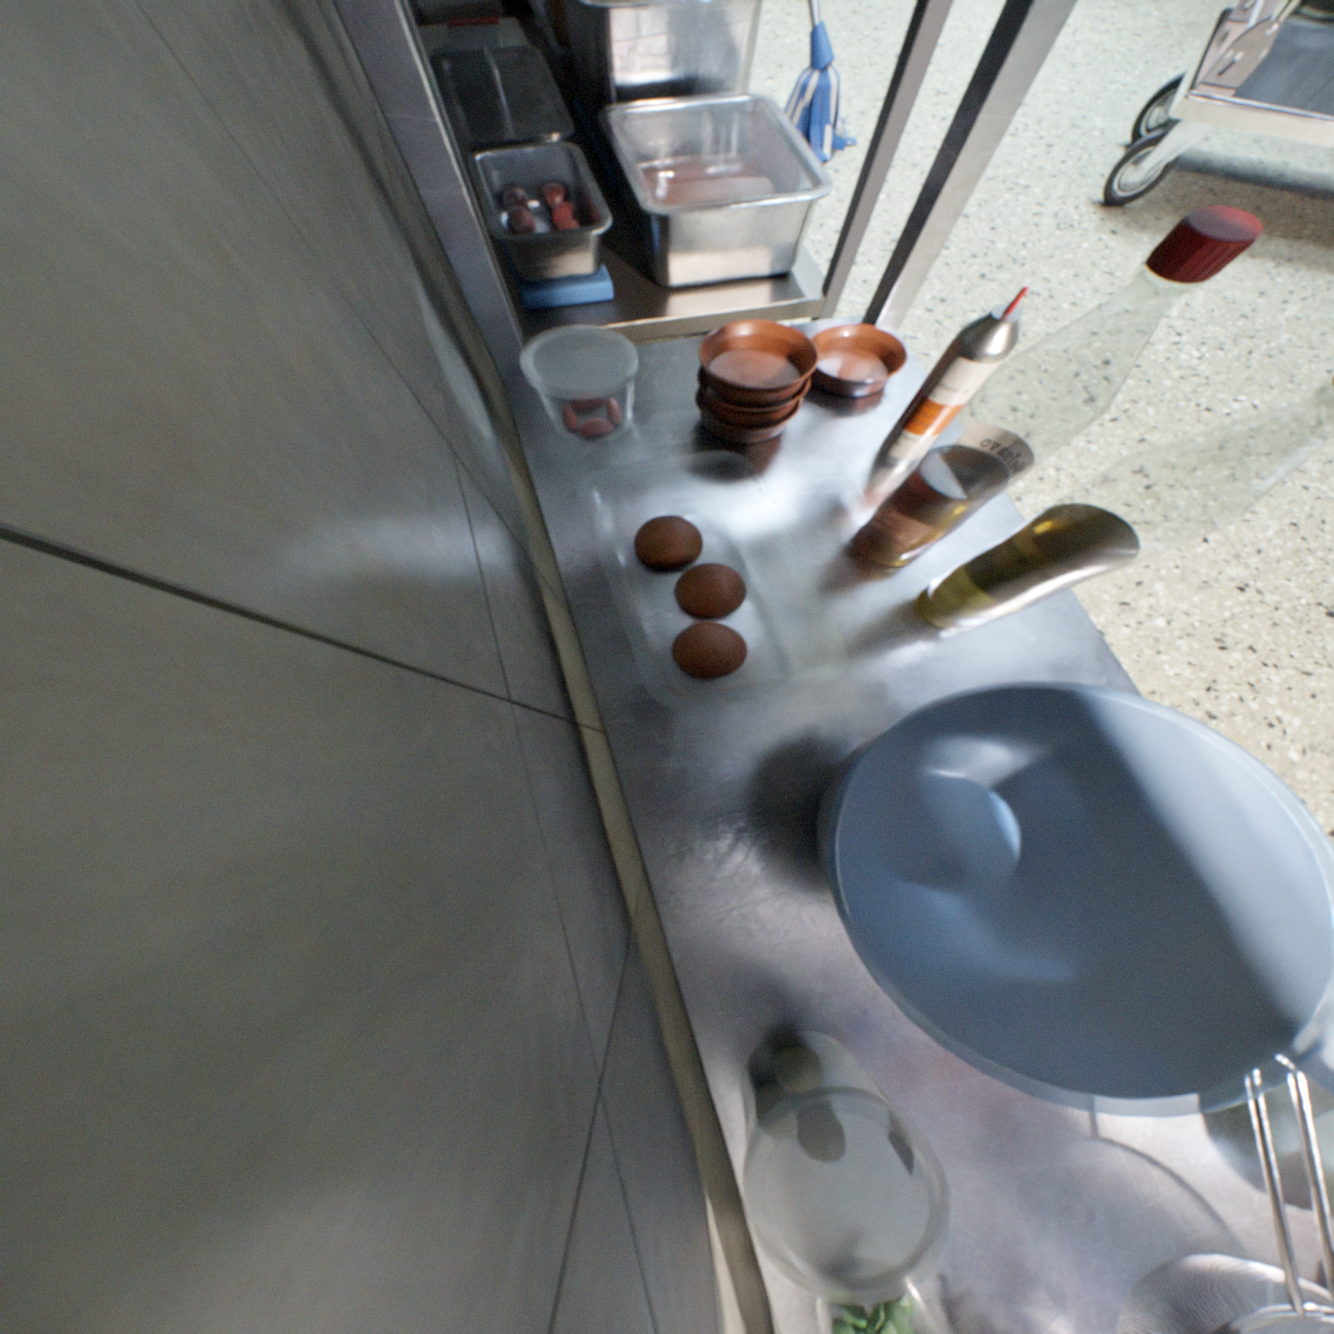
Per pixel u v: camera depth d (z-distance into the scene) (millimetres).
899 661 403
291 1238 62
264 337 124
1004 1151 298
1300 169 1039
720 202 565
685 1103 343
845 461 470
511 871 170
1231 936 230
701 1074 468
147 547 73
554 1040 159
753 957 331
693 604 397
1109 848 242
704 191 595
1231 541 731
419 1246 80
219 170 128
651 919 472
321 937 81
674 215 518
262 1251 58
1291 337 874
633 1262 165
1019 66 330
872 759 254
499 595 285
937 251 454
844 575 429
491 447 436
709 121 603
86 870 53
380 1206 76
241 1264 56
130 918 56
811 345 413
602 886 305
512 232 596
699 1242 258
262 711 84
